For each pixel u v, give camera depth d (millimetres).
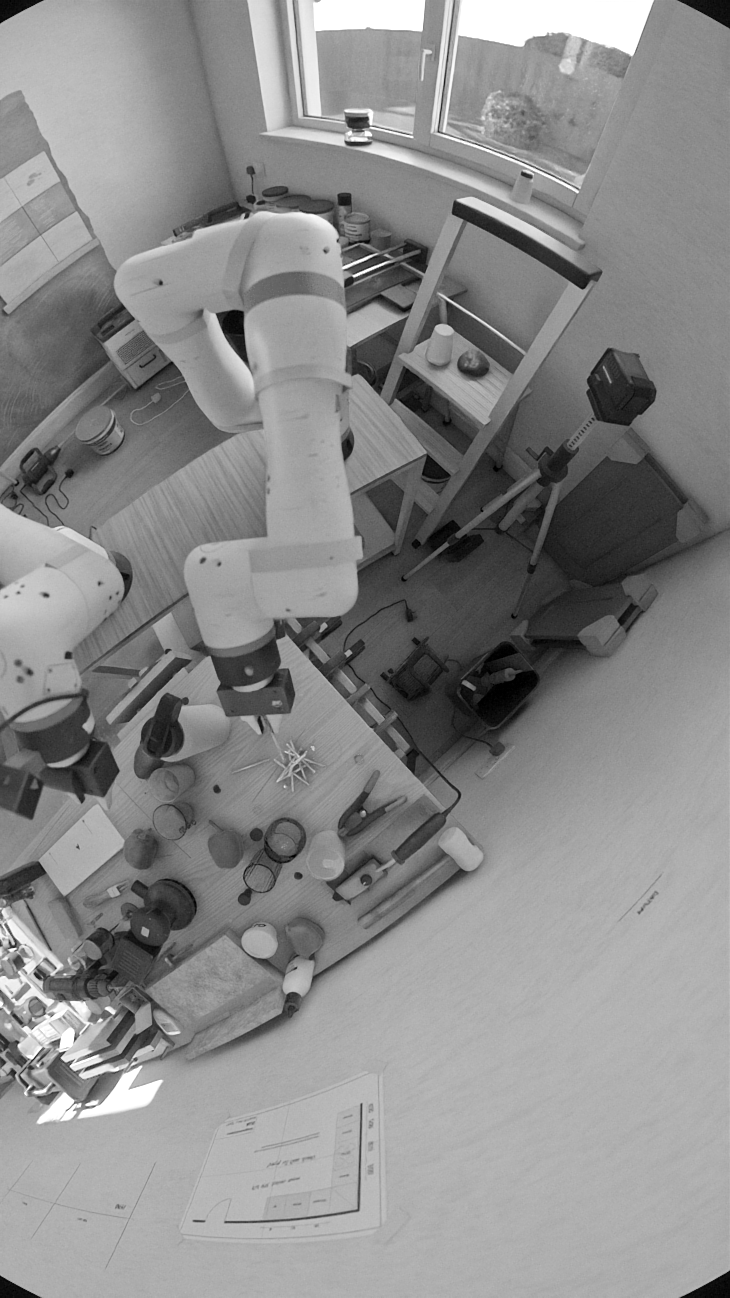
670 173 277
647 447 1024
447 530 1742
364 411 947
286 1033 609
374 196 893
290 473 403
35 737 337
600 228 550
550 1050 276
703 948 248
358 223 955
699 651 697
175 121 617
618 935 361
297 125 735
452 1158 193
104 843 767
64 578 365
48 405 1639
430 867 782
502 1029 351
